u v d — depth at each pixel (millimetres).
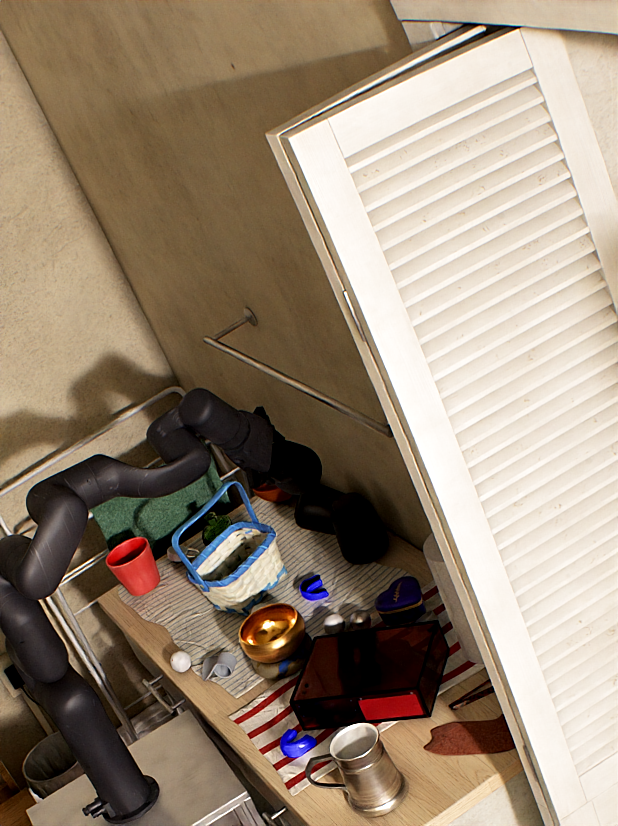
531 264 1729
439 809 2403
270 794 2828
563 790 2143
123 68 2739
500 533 1901
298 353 2915
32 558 2512
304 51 2018
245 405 3490
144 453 3983
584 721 2099
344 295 1682
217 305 3193
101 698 4265
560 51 1584
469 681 2610
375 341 1694
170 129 2735
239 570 2970
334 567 3059
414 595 2768
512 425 1829
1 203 3503
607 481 1910
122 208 3369
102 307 3743
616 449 1897
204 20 2251
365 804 2448
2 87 3363
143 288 3652
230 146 2522
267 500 3329
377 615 2872
